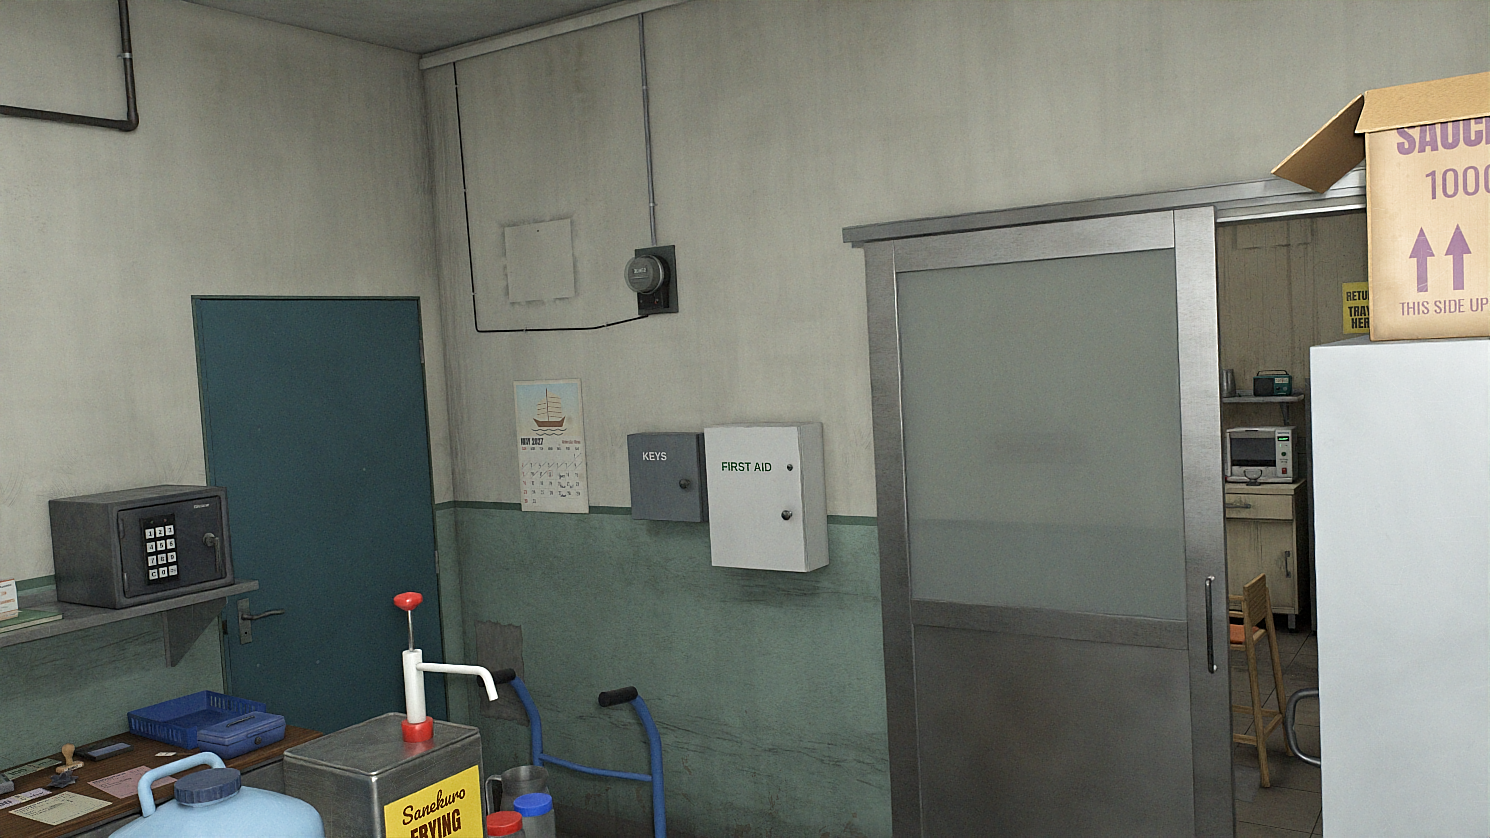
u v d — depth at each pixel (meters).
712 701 4.087
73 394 3.498
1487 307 1.350
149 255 3.697
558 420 4.374
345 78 4.321
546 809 2.197
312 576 4.176
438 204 4.641
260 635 4.002
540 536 4.479
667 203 4.021
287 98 4.117
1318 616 1.364
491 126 4.448
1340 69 2.867
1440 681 1.301
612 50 4.099
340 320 4.289
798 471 3.639
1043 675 3.372
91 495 3.488
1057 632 3.325
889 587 3.610
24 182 3.393
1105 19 3.165
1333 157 1.599
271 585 4.040
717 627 4.049
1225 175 3.030
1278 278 7.087
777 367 3.829
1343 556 1.345
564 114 4.244
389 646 4.454
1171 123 3.093
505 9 4.082
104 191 3.583
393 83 4.505
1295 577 6.738
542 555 4.482
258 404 4.007
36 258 3.417
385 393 4.454
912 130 3.500
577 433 4.327
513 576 4.577
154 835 1.629
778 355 3.823
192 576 3.447
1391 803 1.338
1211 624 3.048
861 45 3.570
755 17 3.769
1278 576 6.808
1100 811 3.312
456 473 4.708
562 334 4.335
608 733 4.368
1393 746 1.332
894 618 3.609
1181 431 3.094
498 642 4.652
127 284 3.638
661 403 4.105
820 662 3.829
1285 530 6.766
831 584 3.782
